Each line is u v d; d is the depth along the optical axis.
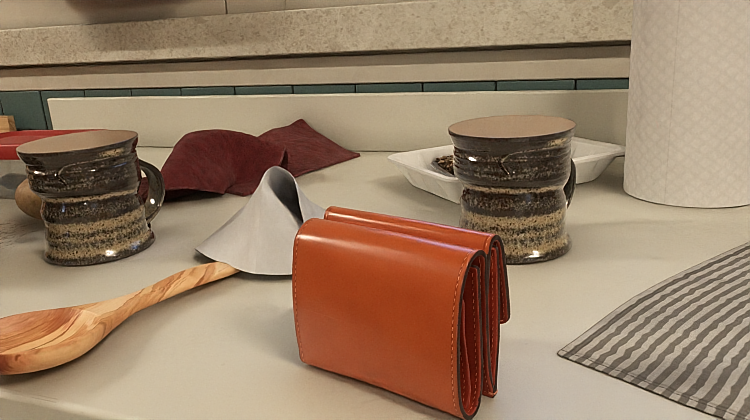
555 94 0.796
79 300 0.459
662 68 0.566
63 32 1.062
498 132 0.465
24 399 0.341
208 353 0.373
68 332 0.390
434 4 0.832
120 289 0.474
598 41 0.775
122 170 0.527
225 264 0.482
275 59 0.957
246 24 0.937
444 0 0.826
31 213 0.633
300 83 0.953
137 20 1.030
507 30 0.808
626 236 0.520
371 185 0.726
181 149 0.704
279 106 0.940
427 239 0.297
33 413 0.340
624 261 0.470
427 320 0.286
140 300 0.419
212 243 0.513
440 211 0.615
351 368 0.326
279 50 0.930
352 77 0.921
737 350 0.341
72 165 0.503
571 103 0.792
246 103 0.959
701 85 0.549
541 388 0.319
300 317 0.338
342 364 0.329
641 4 0.578
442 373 0.287
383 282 0.299
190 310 0.432
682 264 0.459
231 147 0.742
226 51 0.962
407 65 0.886
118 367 0.364
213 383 0.342
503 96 0.820
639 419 0.291
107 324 0.386
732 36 0.533
